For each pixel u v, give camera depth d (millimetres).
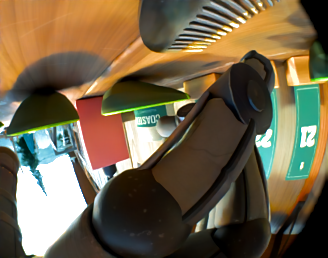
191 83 189
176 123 63
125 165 854
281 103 110
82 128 186
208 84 159
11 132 72
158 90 117
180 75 151
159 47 59
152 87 119
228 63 100
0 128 128
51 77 73
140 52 69
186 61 95
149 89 116
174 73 136
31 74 56
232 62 95
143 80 152
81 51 54
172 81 196
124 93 113
